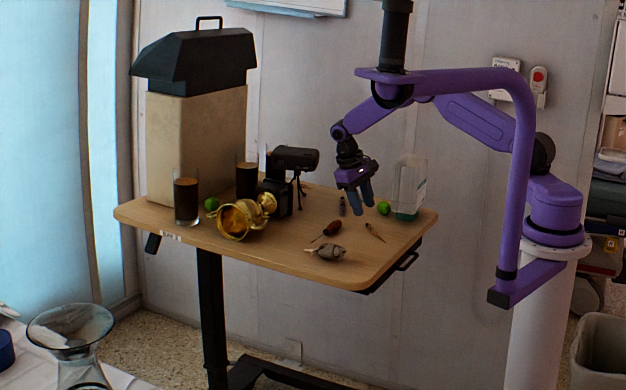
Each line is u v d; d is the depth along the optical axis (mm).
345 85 1855
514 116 1796
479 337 1944
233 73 1541
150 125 1362
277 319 2053
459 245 1894
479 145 1827
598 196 2633
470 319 1937
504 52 1766
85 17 1711
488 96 1772
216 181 1532
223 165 1556
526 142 920
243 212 1287
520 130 917
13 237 1518
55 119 1650
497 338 1935
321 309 2015
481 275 1903
